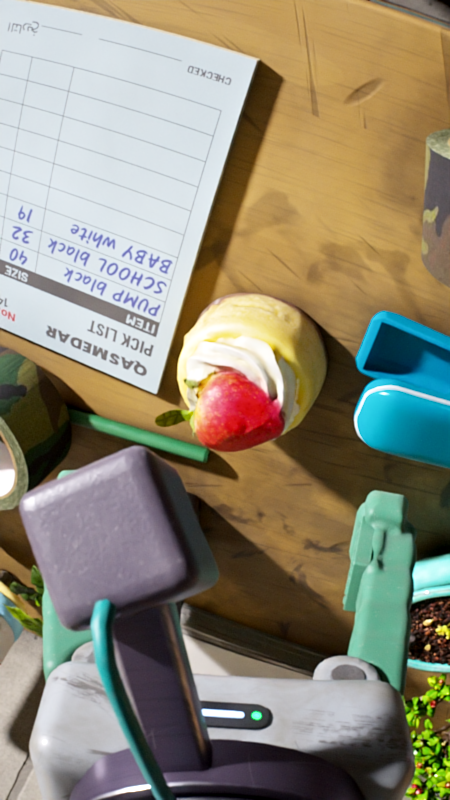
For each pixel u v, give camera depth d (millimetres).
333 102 307
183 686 114
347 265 353
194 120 325
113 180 355
